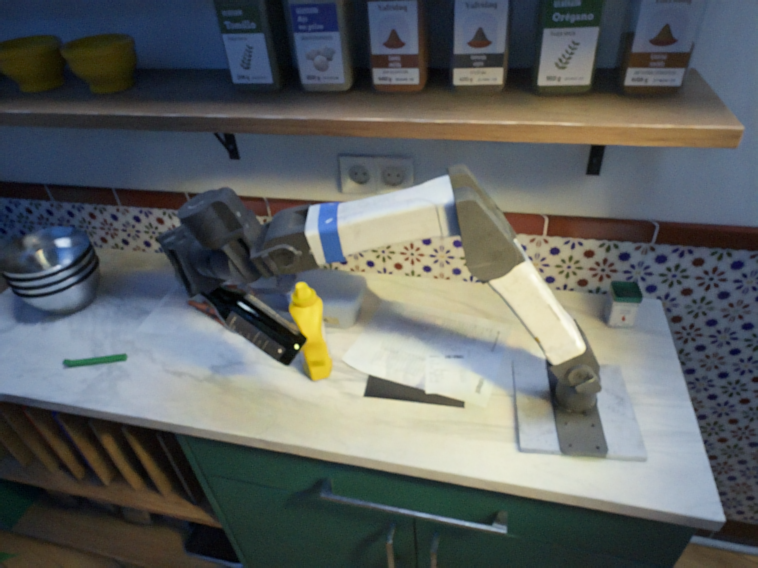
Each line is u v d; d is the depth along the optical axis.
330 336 1.026
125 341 1.055
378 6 0.707
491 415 0.849
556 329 0.709
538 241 1.039
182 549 1.479
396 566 1.014
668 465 0.757
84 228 1.334
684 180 0.903
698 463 0.757
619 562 0.853
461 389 0.893
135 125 0.806
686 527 0.752
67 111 0.825
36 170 1.259
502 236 0.590
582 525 0.813
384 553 1.044
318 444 0.826
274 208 1.137
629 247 0.999
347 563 1.118
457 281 1.142
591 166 0.922
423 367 0.940
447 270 1.138
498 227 0.583
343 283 1.035
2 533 1.677
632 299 0.942
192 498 1.176
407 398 0.886
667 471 0.750
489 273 0.623
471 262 0.613
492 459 0.784
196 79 0.927
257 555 1.214
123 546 1.498
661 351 0.937
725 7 0.740
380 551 1.043
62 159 1.217
